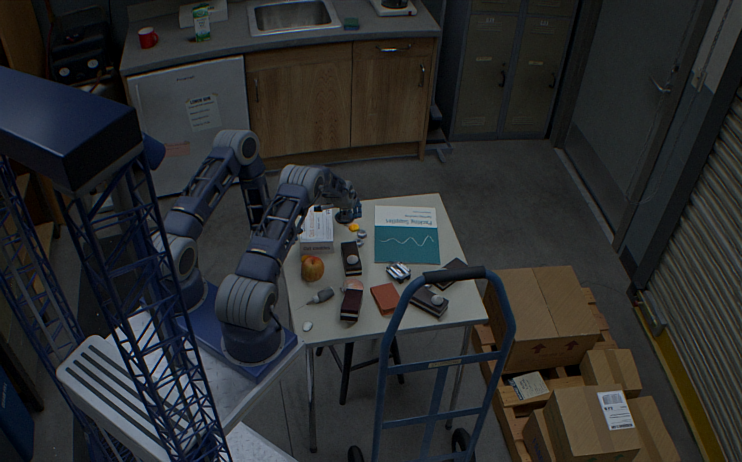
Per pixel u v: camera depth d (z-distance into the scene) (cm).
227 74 272.3
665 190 270.5
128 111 72.0
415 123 327.9
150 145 109.2
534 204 342.0
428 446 228.6
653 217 286.9
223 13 269.0
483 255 322.5
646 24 242.1
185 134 298.6
